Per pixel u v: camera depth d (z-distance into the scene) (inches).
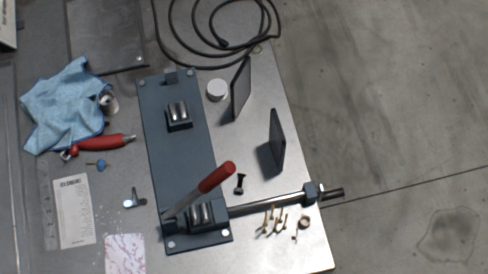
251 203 42.03
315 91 88.03
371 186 81.75
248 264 41.62
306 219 42.74
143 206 43.52
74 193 43.99
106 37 48.94
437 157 83.30
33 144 45.45
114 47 48.52
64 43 49.56
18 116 46.70
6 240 42.42
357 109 86.68
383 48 90.93
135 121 46.39
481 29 92.22
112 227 42.89
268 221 42.89
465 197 80.72
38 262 41.84
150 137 45.29
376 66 89.62
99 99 45.42
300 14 93.76
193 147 44.88
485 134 84.61
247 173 44.45
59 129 44.36
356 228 79.34
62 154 45.35
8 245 42.26
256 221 42.91
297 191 42.46
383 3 94.46
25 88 47.84
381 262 77.31
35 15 50.86
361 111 86.54
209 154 44.63
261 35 48.83
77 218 43.16
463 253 77.43
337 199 81.09
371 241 78.54
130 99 47.20
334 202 80.93
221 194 43.31
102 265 41.73
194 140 45.12
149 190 44.03
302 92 88.00
